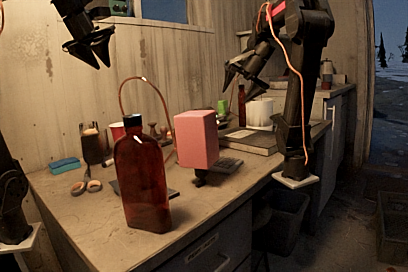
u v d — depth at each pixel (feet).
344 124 7.295
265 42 2.244
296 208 4.417
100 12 1.713
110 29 1.568
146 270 1.153
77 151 2.850
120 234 1.351
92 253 1.174
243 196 1.823
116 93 3.195
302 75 1.561
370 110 7.554
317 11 1.389
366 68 6.802
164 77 3.801
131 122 1.238
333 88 5.038
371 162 7.974
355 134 7.452
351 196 5.929
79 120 2.833
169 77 3.880
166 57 3.781
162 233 1.358
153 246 1.242
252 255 4.295
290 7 1.418
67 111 2.701
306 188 4.842
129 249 1.217
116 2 3.092
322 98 4.249
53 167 2.303
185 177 2.149
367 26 6.703
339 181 6.875
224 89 2.450
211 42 4.566
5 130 2.167
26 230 1.228
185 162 1.864
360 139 7.367
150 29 3.476
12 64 2.142
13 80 2.176
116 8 3.057
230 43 5.037
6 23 2.012
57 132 2.633
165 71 3.802
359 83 7.020
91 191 1.901
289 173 1.857
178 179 2.114
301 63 1.518
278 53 6.902
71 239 1.301
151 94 3.648
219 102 4.196
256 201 3.445
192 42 4.180
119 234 1.351
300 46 1.476
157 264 1.209
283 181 1.864
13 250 1.106
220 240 1.784
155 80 3.674
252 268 3.959
